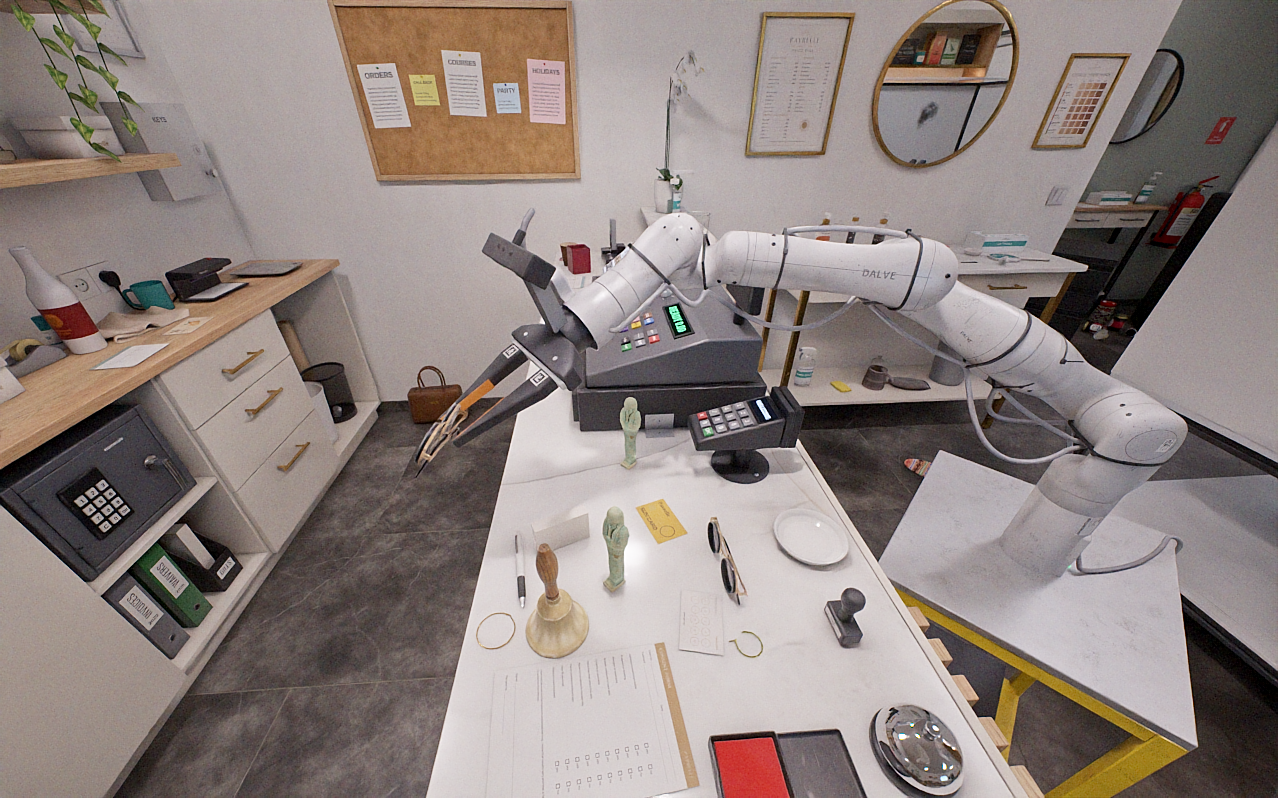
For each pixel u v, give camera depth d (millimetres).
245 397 1544
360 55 1735
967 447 2344
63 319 1206
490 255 507
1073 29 1846
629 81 1847
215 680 1386
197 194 1737
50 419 990
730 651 558
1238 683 1371
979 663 1109
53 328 1214
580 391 891
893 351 2644
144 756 1222
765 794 430
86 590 1051
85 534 1100
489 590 631
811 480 819
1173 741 582
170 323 1443
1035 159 2112
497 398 2637
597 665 543
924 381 2460
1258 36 2994
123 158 1298
